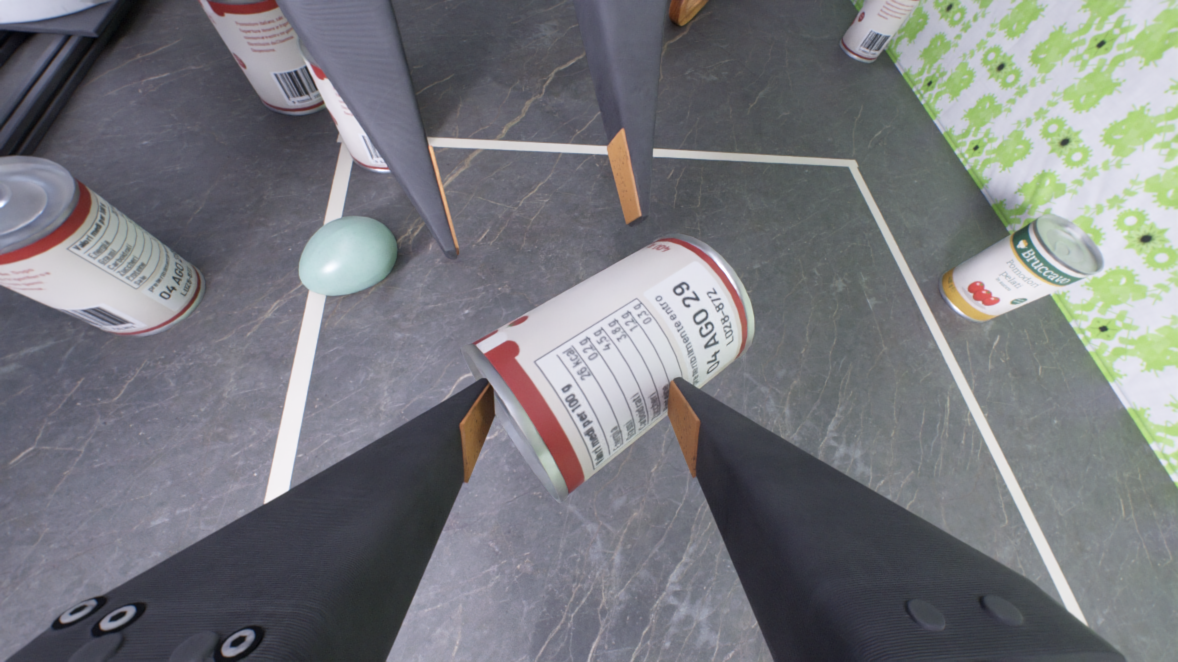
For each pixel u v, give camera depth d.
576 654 0.268
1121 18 0.448
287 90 0.401
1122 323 0.458
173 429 0.281
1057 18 0.503
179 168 0.372
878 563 0.064
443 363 0.337
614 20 0.168
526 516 0.298
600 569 0.292
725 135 0.542
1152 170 0.431
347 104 0.144
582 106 0.514
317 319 0.334
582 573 0.289
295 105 0.415
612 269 0.176
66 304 0.256
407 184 0.143
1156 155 0.428
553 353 0.140
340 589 0.060
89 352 0.292
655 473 0.329
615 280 0.165
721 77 0.602
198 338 0.311
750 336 0.180
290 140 0.409
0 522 0.243
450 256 0.156
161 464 0.271
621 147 0.178
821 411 0.383
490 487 0.303
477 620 0.266
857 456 0.369
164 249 0.296
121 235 0.259
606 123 0.187
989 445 0.400
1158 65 0.423
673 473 0.332
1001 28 0.562
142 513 0.258
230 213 0.361
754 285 0.436
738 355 0.189
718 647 0.284
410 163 0.143
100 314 0.272
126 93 0.398
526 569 0.284
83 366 0.288
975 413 0.415
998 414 0.420
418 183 0.144
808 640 0.062
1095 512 0.389
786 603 0.068
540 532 0.296
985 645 0.051
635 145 0.175
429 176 0.146
